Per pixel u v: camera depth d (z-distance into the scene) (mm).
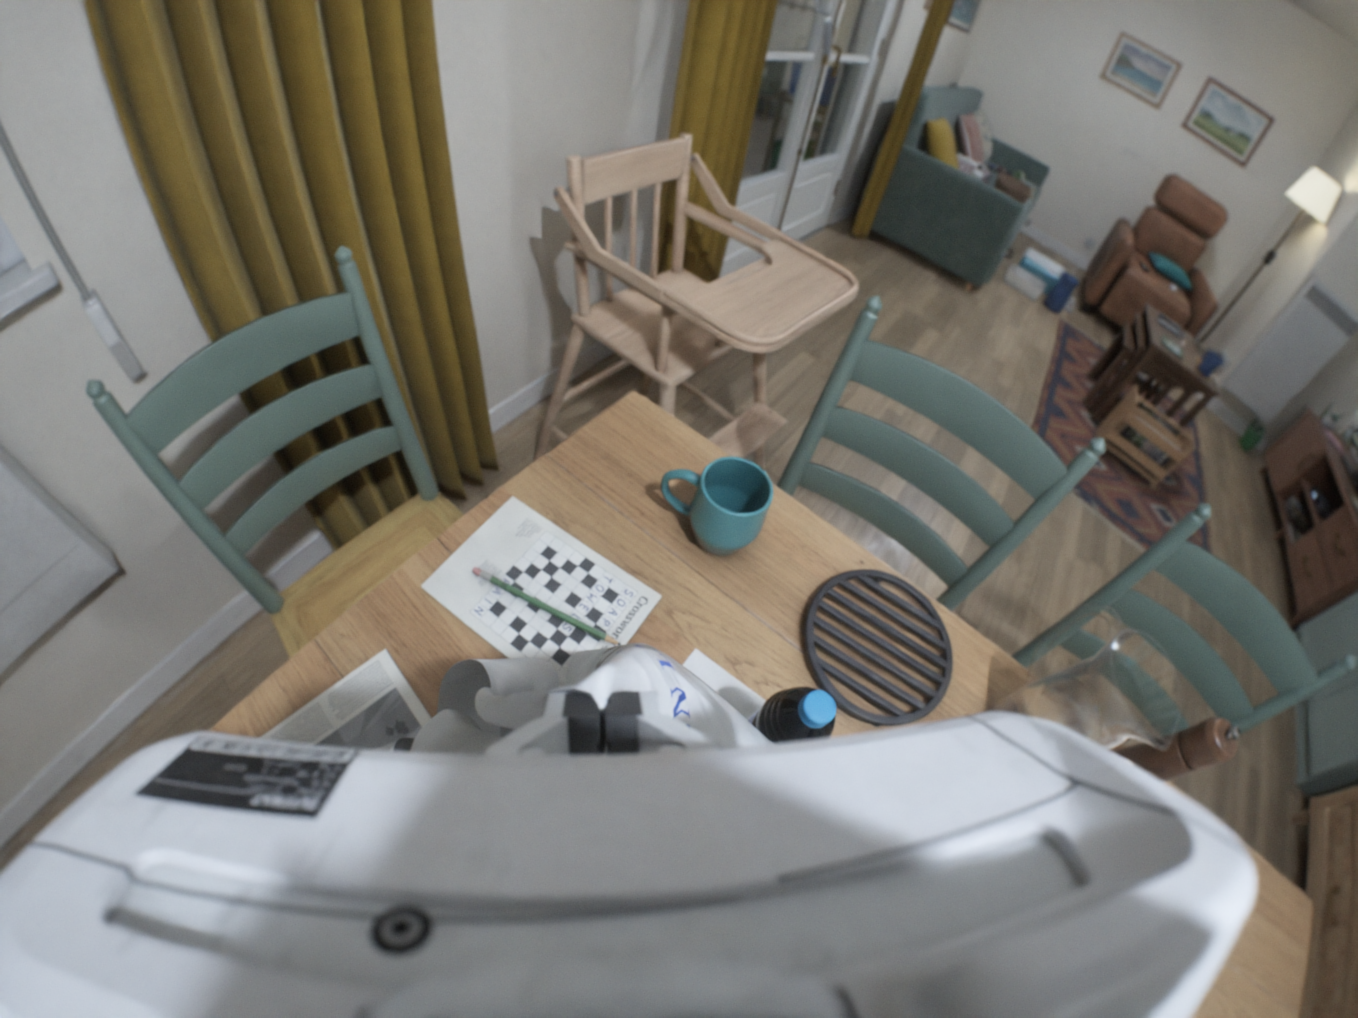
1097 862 56
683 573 580
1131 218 3027
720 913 61
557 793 83
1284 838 1045
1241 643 552
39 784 748
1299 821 1047
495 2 780
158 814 60
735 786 86
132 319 625
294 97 546
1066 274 2714
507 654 498
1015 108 3129
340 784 79
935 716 512
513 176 1115
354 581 830
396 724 440
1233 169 2290
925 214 2601
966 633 575
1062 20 2490
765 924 58
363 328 670
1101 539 1730
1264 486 2225
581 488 629
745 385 1923
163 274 634
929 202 2543
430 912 57
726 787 86
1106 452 2054
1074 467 590
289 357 627
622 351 1091
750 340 829
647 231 1659
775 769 91
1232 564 1777
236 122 488
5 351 464
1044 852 64
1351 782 972
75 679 786
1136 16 2143
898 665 543
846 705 493
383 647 486
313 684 451
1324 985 601
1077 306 2993
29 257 438
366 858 63
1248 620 534
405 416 805
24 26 272
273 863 58
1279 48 1611
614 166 951
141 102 388
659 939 56
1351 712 1055
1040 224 3559
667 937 57
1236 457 2331
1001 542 712
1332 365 1871
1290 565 1695
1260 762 1217
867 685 526
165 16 348
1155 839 53
